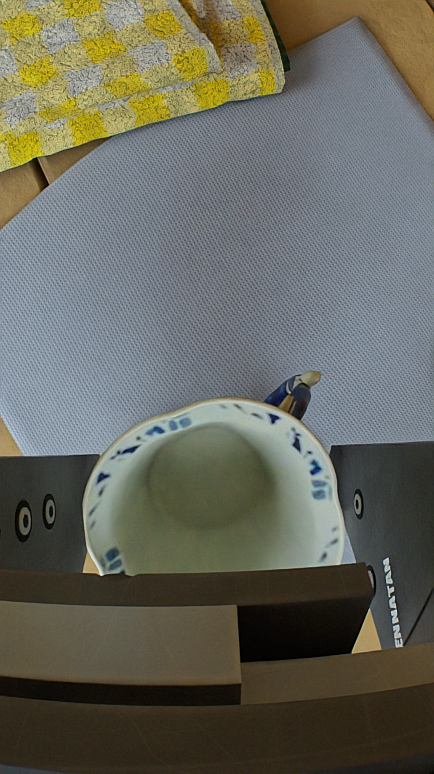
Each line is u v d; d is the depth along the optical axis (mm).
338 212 190
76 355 186
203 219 186
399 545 91
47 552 97
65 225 182
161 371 190
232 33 164
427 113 191
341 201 190
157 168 183
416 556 82
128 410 189
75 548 118
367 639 207
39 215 181
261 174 186
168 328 189
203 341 190
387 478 99
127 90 157
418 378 197
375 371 196
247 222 188
